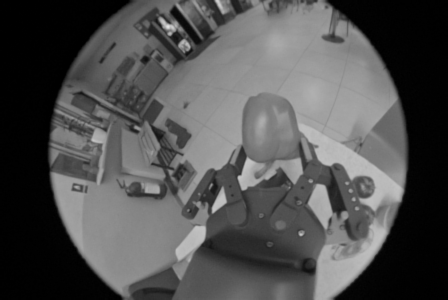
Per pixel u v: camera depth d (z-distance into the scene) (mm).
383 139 294
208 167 1317
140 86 3054
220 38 2732
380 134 303
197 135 1571
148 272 389
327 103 893
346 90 805
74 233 225
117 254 352
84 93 1462
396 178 224
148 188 917
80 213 335
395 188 114
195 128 1639
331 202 65
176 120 1980
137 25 1909
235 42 2153
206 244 63
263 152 109
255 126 106
